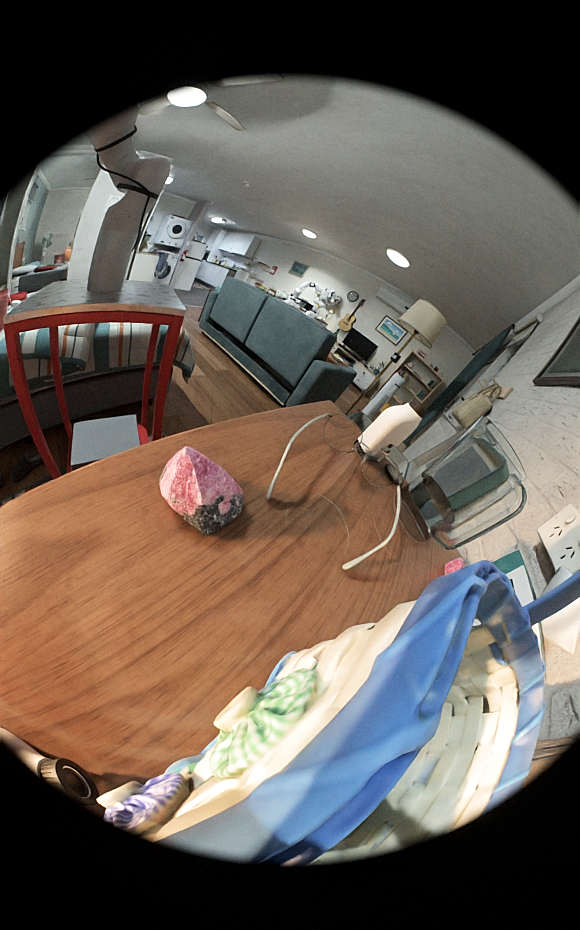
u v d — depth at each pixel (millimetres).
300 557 149
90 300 180
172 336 342
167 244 2272
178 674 64
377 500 252
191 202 1737
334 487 222
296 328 1506
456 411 850
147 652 63
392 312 3220
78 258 661
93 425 553
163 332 768
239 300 1693
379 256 2005
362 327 3732
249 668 83
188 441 161
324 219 1610
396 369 3445
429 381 3360
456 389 1557
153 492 121
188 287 3621
